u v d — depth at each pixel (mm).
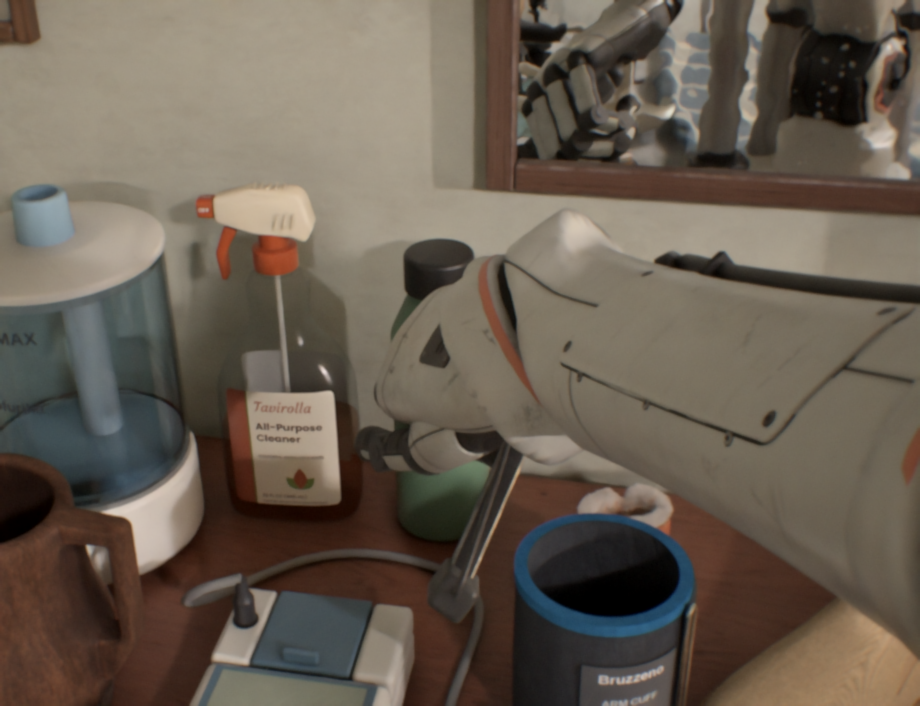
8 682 736
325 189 973
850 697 726
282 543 970
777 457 262
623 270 416
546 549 748
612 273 418
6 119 1027
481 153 919
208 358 1095
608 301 397
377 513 997
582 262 443
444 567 530
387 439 726
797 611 870
